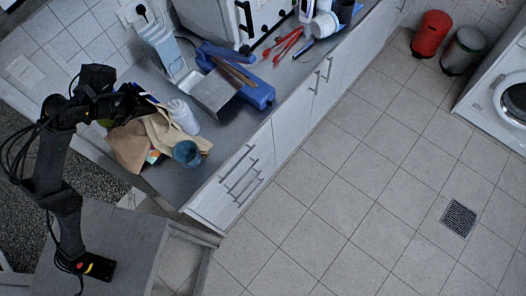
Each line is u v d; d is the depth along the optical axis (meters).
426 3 2.081
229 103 1.053
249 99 1.011
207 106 0.975
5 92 0.791
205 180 0.937
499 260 1.593
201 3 0.960
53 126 0.554
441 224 1.704
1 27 0.509
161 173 0.955
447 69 2.122
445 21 1.930
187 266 1.680
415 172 1.846
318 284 1.609
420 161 1.874
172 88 1.094
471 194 1.767
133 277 0.907
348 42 1.386
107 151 1.333
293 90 1.075
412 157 1.888
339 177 1.857
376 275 1.611
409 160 1.881
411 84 2.121
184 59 1.066
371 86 2.128
